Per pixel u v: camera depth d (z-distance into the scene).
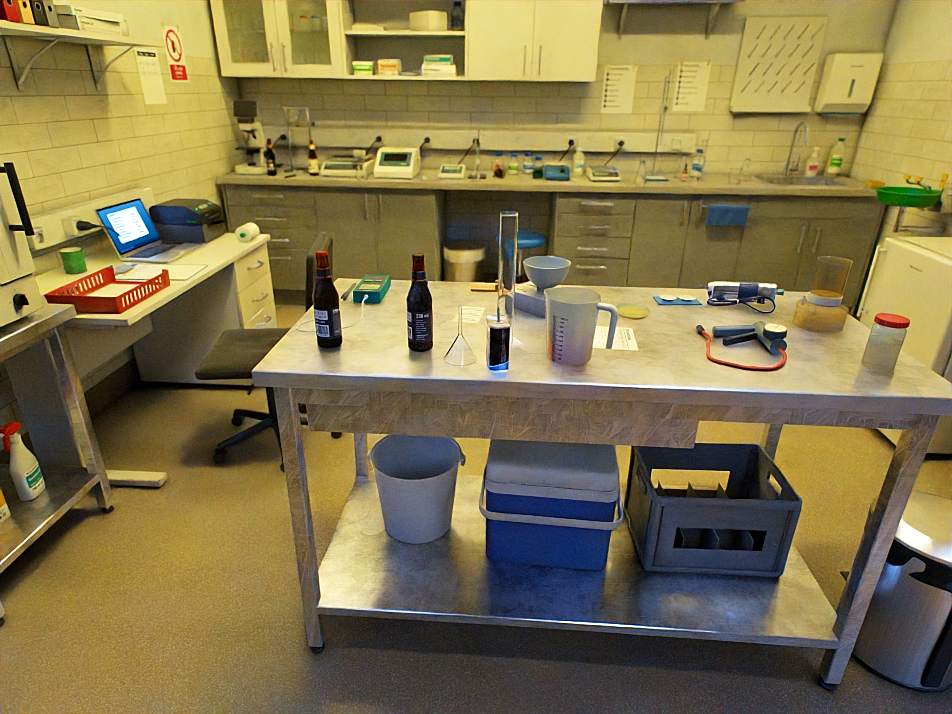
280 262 4.163
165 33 3.367
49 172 2.565
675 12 3.903
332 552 1.826
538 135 4.206
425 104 4.226
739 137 4.179
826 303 1.537
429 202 3.925
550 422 1.418
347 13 3.858
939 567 1.485
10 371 2.229
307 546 1.551
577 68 3.772
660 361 1.382
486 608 1.637
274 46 3.839
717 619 1.615
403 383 1.303
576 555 1.748
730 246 3.911
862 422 1.311
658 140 4.168
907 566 1.542
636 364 1.366
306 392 1.375
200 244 2.960
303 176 3.998
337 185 3.881
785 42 3.918
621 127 4.201
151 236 2.934
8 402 2.398
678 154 4.249
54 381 2.235
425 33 3.761
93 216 2.755
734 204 3.802
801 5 3.845
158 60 3.310
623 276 4.039
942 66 3.380
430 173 4.215
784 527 1.682
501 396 1.345
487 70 3.810
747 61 3.975
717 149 4.219
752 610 1.644
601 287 1.889
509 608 1.638
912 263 2.603
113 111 2.955
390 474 1.975
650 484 1.704
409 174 3.918
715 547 1.732
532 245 3.931
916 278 2.574
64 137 2.644
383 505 1.847
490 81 4.138
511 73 3.808
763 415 1.320
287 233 4.075
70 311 1.971
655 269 4.005
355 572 1.752
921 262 2.547
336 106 4.272
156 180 3.322
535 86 4.132
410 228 4.003
